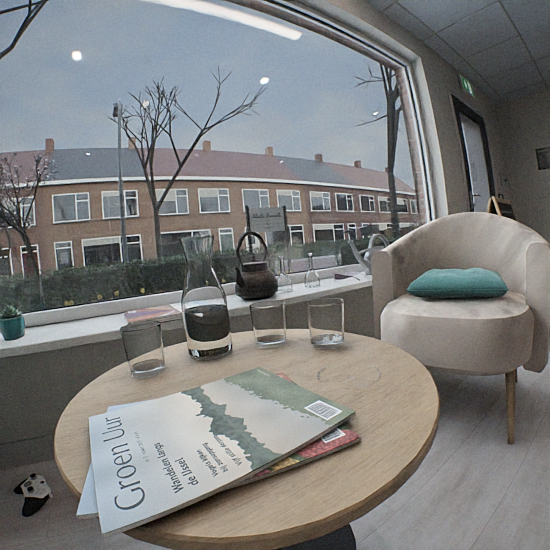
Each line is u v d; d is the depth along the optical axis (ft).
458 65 7.864
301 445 0.859
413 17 5.835
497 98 9.839
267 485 0.727
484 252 3.483
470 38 6.348
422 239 3.928
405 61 6.783
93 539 1.597
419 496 1.902
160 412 1.115
